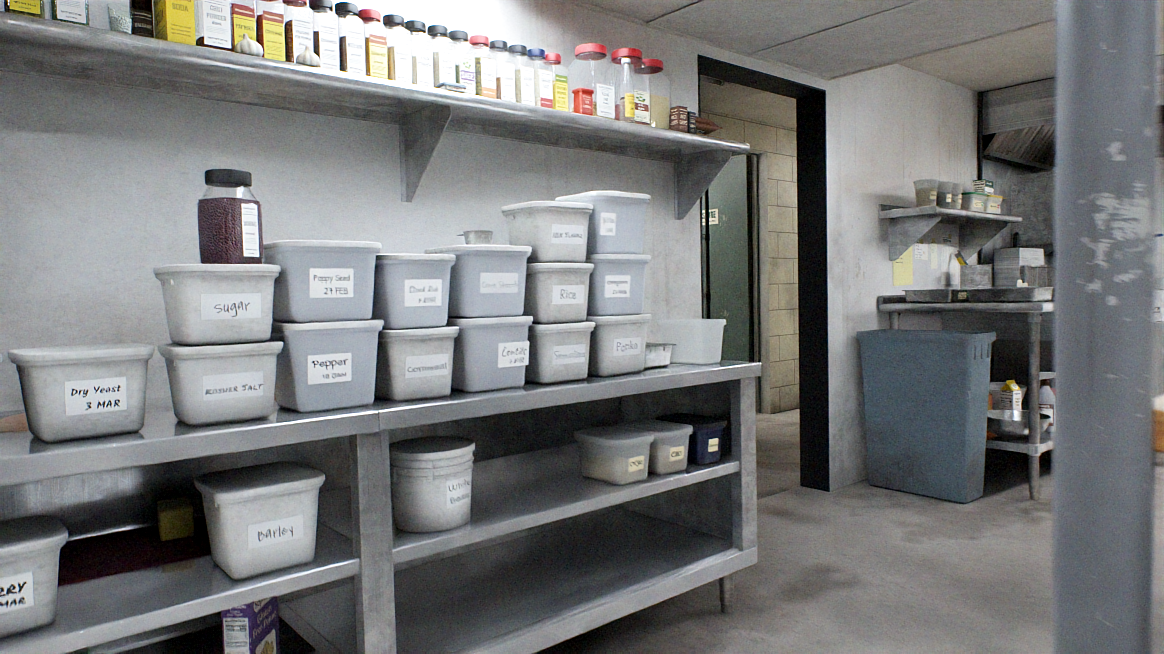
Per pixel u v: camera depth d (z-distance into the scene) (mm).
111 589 1338
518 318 1712
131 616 1221
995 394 4385
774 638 2103
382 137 2102
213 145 1821
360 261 1472
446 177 2235
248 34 1654
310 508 1430
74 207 1643
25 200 1587
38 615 1175
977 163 4597
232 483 1402
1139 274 768
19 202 1581
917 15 2728
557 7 2490
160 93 1746
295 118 1946
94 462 1151
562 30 2506
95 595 1313
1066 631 821
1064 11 798
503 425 2365
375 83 1769
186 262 1788
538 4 2440
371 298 1502
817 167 3561
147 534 1640
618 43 2670
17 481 1091
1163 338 4251
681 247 2902
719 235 6117
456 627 1766
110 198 1686
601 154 2628
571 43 2532
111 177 1686
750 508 2248
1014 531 2962
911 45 3066
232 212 1354
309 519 1431
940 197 3824
